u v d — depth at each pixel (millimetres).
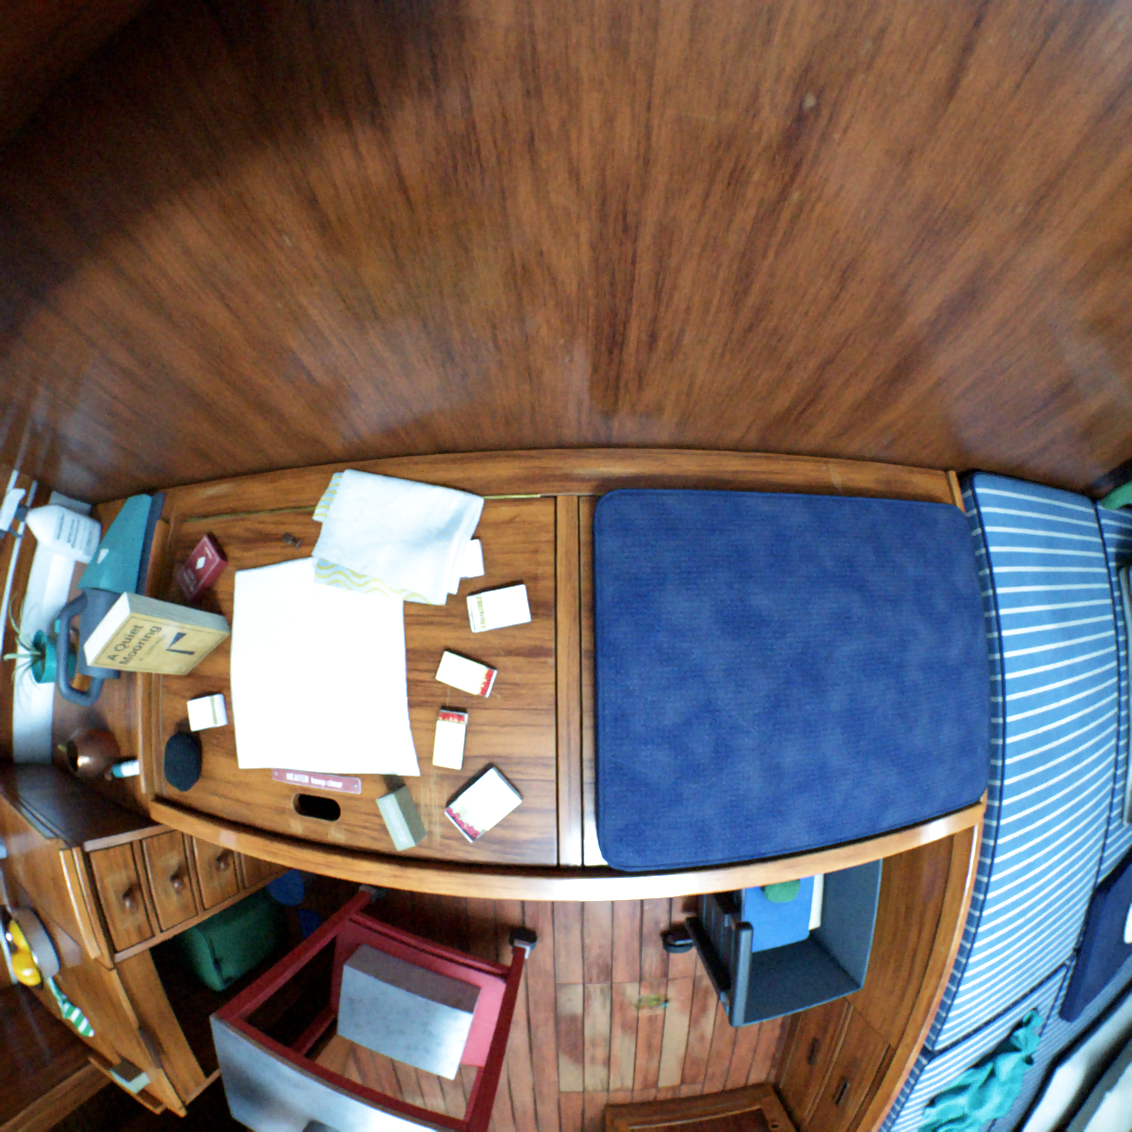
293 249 248
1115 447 373
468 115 171
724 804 450
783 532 517
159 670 473
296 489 593
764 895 746
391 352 392
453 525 551
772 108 153
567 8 99
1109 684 456
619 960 912
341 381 426
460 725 510
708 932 787
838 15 69
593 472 589
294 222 224
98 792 484
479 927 936
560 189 233
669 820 449
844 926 686
